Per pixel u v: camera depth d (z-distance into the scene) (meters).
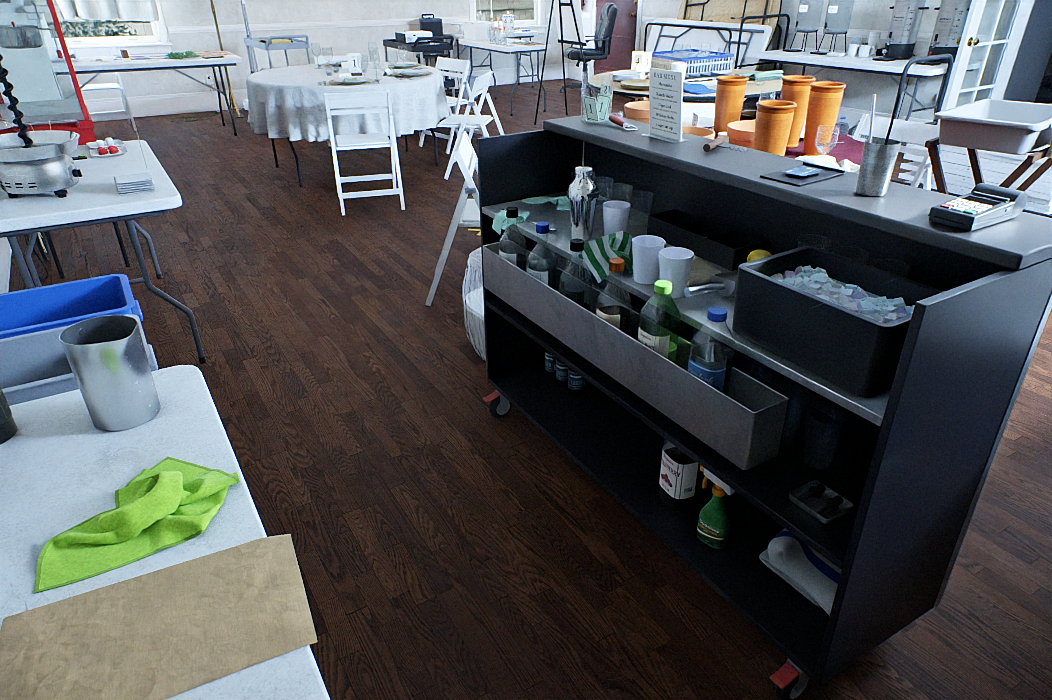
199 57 7.021
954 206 1.338
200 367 3.044
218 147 6.831
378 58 9.378
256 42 7.059
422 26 9.110
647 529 2.136
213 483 1.175
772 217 1.819
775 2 7.394
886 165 1.475
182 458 1.265
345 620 1.852
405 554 2.055
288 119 5.228
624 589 1.932
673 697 1.650
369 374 2.975
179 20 8.085
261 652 0.903
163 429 1.346
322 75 5.693
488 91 9.865
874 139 1.514
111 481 1.212
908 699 1.648
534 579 1.966
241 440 2.566
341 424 2.648
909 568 1.522
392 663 1.736
